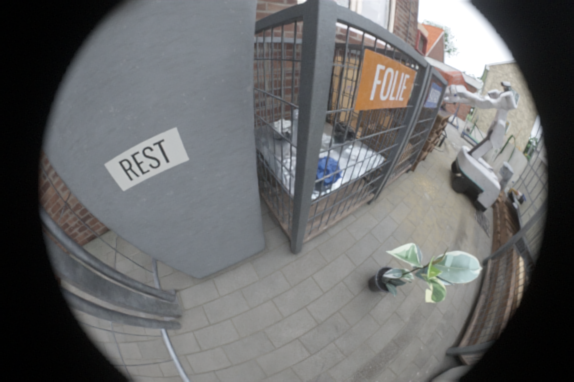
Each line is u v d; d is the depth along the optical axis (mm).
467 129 2260
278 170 661
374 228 855
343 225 873
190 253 439
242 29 155
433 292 235
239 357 379
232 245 551
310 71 216
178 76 156
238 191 389
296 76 895
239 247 591
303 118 287
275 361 383
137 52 90
